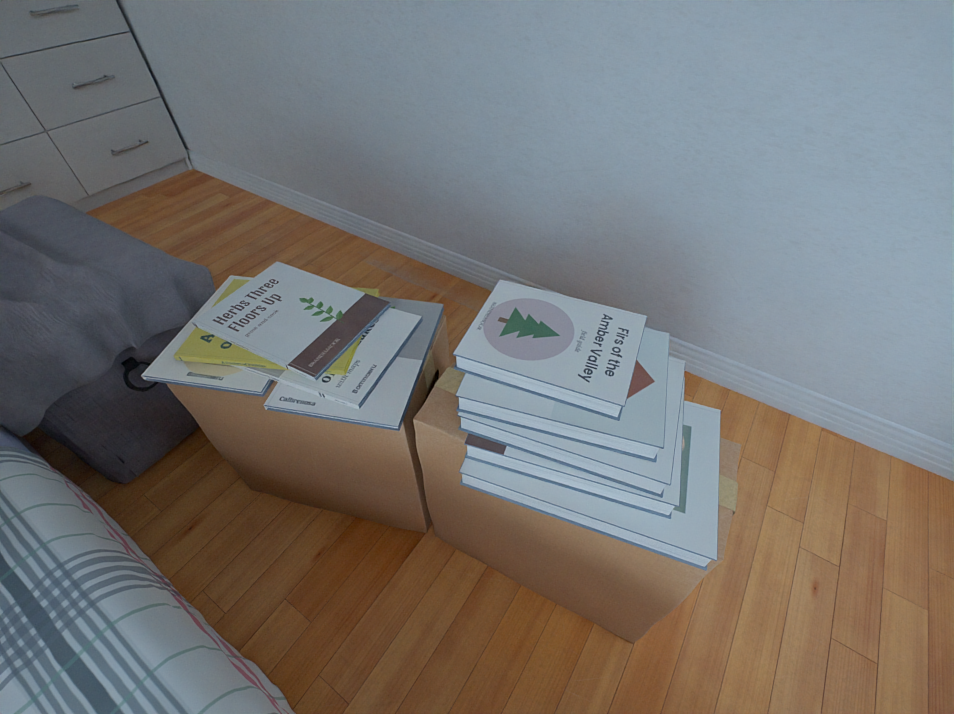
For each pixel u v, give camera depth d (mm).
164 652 534
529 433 578
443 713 852
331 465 920
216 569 1031
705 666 898
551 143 1231
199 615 711
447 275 1771
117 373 1014
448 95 1317
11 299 867
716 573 1016
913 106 809
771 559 1036
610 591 797
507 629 945
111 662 520
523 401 571
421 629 946
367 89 1469
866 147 877
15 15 1683
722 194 1071
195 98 2044
